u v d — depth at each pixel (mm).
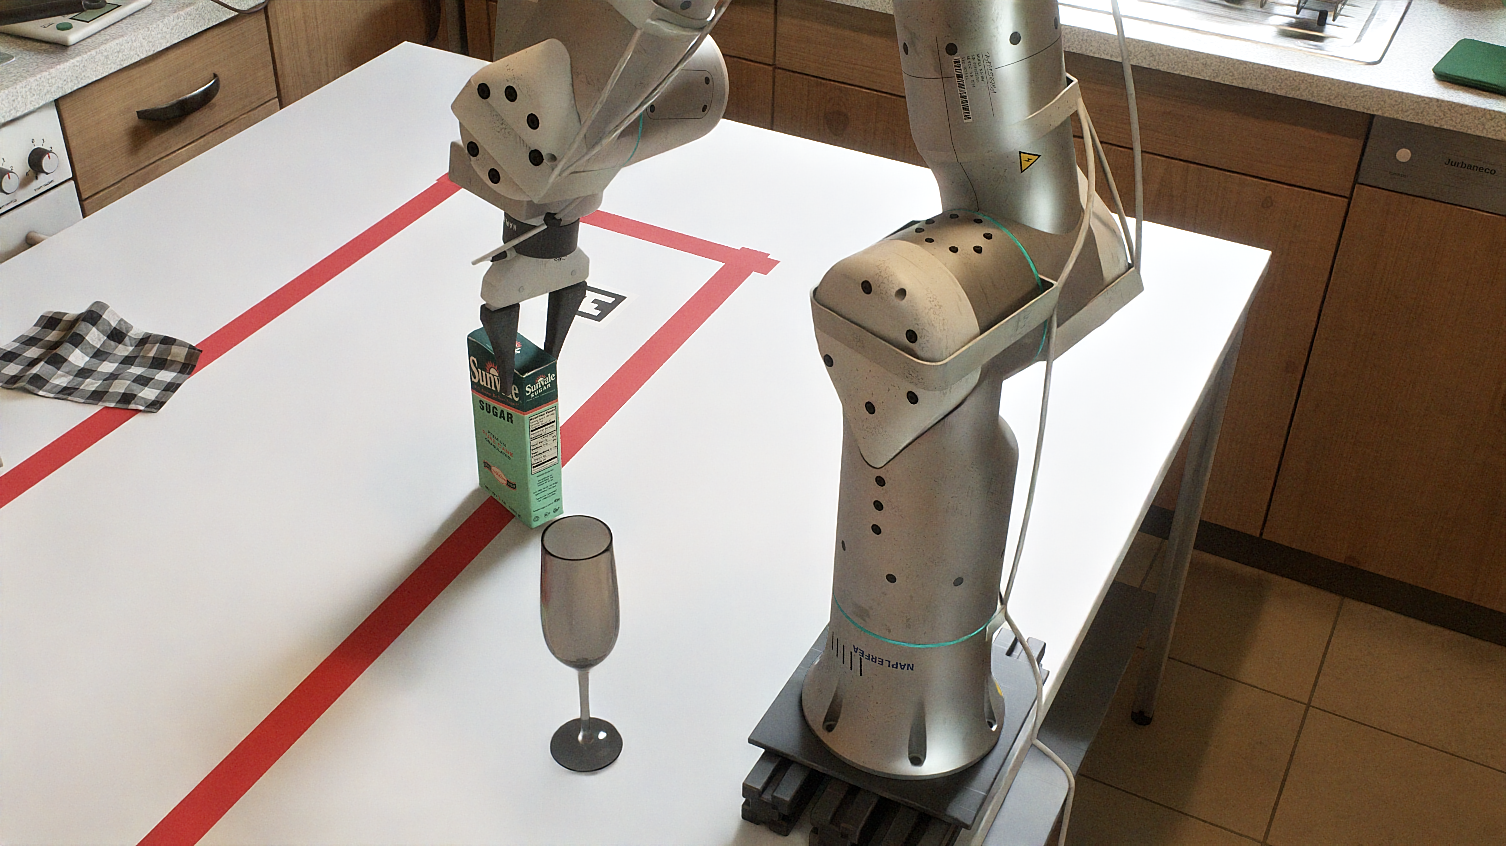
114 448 1619
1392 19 2340
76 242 1947
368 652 1393
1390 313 2350
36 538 1504
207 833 1232
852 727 1237
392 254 1944
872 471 1108
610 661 1391
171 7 2271
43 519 1527
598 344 1795
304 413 1675
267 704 1341
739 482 1599
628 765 1296
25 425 1646
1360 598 2676
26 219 2151
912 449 1077
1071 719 2132
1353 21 2352
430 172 2118
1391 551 2547
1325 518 2571
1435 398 2385
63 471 1587
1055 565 1509
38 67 2096
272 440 1636
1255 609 2658
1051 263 1062
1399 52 2252
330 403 1691
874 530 1132
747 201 2076
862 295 1029
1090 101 2395
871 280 1019
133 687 1353
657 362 1769
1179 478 2657
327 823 1242
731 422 1681
